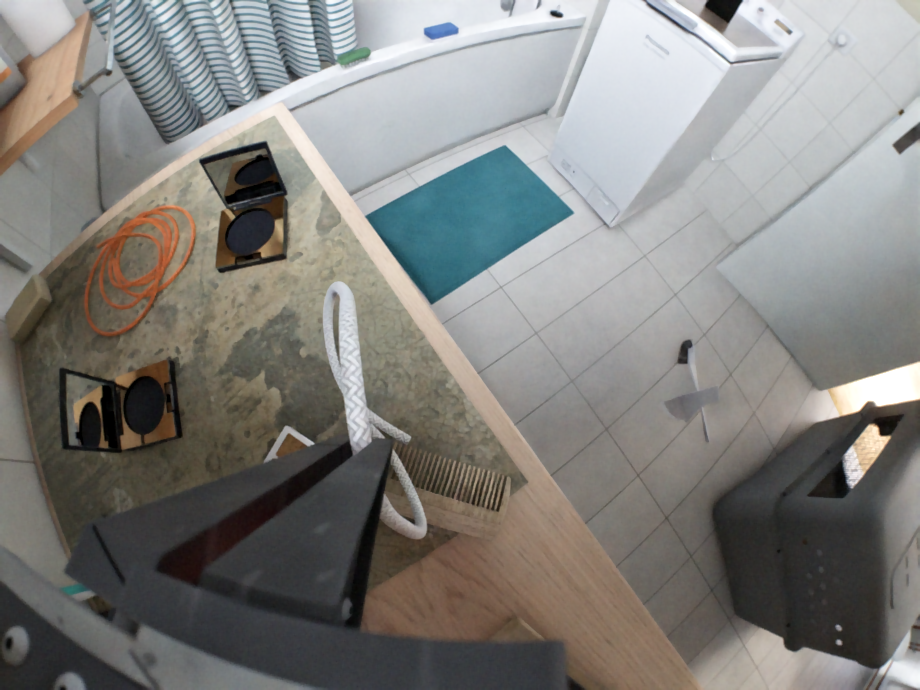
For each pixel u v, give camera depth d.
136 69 0.517
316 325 0.309
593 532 1.068
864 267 0.808
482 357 1.201
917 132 0.415
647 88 0.852
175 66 0.645
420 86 1.010
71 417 0.206
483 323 1.234
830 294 0.992
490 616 0.255
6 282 0.280
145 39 0.483
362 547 0.098
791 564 0.713
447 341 0.317
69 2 0.438
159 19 0.438
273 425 0.283
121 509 0.243
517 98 1.315
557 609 0.260
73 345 0.279
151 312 0.298
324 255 0.329
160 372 0.271
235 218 0.321
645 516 1.092
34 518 0.205
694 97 0.749
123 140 0.743
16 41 0.303
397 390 0.300
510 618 0.256
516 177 1.414
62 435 0.192
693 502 1.114
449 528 0.260
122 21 0.399
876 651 0.371
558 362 1.218
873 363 0.950
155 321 0.296
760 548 0.846
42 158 0.418
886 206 0.626
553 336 1.242
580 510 1.086
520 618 0.252
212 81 0.685
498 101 1.275
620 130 1.037
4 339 0.255
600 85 0.980
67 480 0.240
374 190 1.353
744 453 1.178
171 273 0.311
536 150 1.483
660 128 0.907
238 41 0.627
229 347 0.297
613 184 1.212
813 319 1.121
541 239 1.348
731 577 0.994
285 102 0.778
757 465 1.168
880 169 0.581
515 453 0.295
